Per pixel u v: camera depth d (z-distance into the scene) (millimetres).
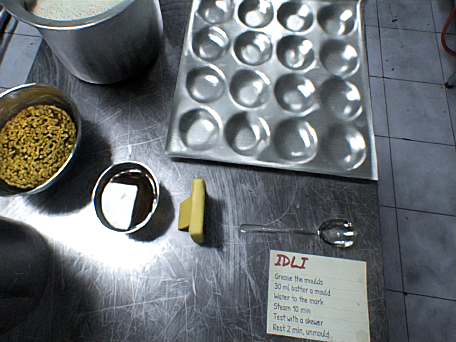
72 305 399
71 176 462
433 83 1484
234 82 511
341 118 481
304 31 543
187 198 416
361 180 461
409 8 1651
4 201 448
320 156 458
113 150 477
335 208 445
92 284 408
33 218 439
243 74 515
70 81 523
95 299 402
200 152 460
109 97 511
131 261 419
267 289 407
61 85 520
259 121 482
